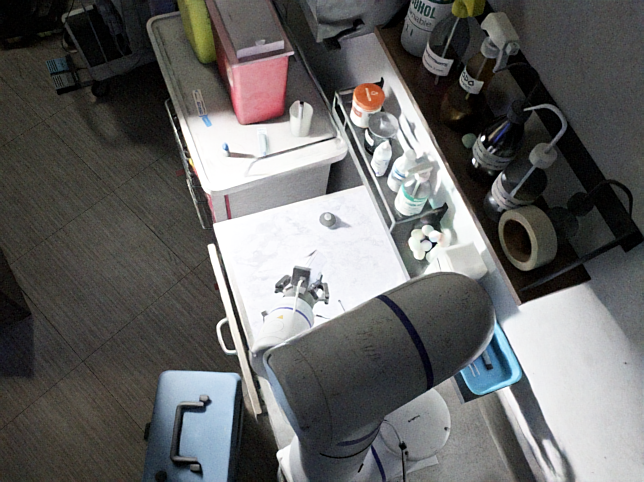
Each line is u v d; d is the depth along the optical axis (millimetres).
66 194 2575
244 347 1515
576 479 1070
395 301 565
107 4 2685
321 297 1219
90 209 2551
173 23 1838
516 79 912
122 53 2612
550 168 897
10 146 2667
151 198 2607
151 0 2294
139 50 2766
